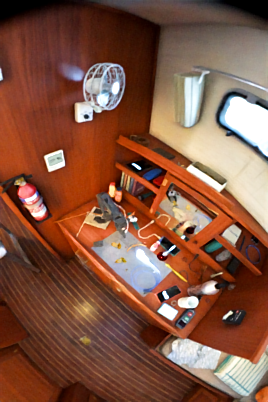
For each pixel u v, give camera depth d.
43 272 1.472
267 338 0.312
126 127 0.711
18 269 1.427
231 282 0.865
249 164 0.462
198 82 0.309
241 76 0.241
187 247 0.979
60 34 0.151
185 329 0.713
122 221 0.824
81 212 1.009
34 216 0.678
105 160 0.837
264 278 0.599
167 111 0.608
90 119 0.511
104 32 0.195
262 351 0.288
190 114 0.434
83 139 0.609
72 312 1.318
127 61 0.350
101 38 0.215
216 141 0.521
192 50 0.258
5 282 1.319
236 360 0.697
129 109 0.608
